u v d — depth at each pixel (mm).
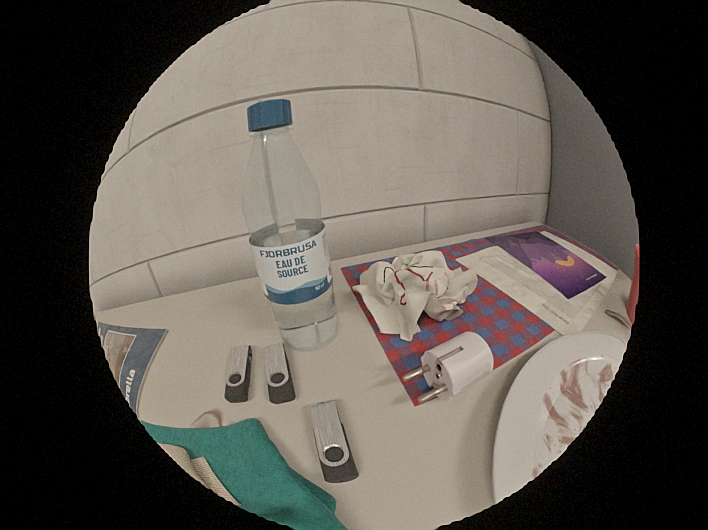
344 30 252
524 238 413
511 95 371
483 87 351
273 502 81
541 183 494
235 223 338
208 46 187
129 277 297
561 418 111
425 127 361
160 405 142
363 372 199
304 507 77
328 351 223
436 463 119
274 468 107
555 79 314
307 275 189
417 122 354
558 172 462
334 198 371
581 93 234
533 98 385
